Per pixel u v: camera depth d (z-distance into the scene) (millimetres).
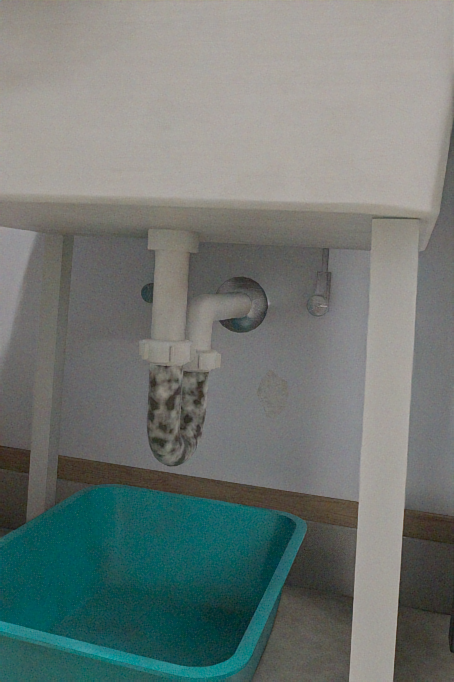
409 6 373
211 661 789
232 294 932
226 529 926
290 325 989
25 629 577
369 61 382
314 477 998
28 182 458
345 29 384
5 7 445
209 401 1037
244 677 666
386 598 434
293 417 1000
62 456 1113
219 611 910
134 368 1069
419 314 934
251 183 413
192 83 415
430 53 378
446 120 396
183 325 706
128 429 1081
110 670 561
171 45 415
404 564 954
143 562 957
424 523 944
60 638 567
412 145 386
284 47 395
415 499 958
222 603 921
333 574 986
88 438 1104
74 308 1091
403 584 957
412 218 413
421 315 933
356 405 971
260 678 766
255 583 910
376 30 379
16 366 1133
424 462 949
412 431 951
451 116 401
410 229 410
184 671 532
